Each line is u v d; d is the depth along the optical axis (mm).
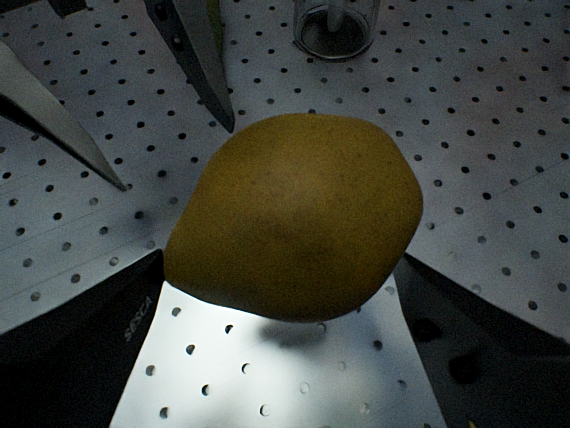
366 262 93
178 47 137
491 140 290
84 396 84
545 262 249
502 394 76
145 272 108
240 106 301
